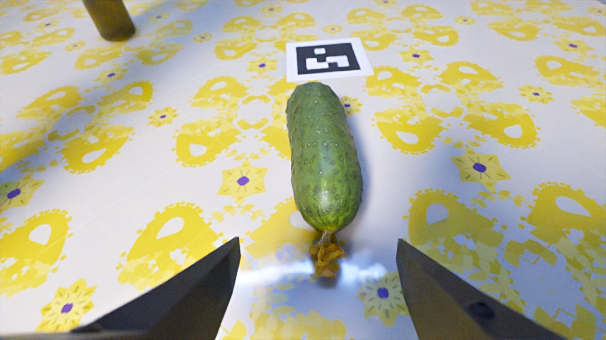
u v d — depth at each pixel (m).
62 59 0.414
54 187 0.250
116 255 0.203
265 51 0.398
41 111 0.328
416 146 0.260
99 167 0.263
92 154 0.275
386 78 0.337
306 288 0.181
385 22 0.441
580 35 0.382
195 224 0.217
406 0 0.497
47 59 0.416
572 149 0.248
